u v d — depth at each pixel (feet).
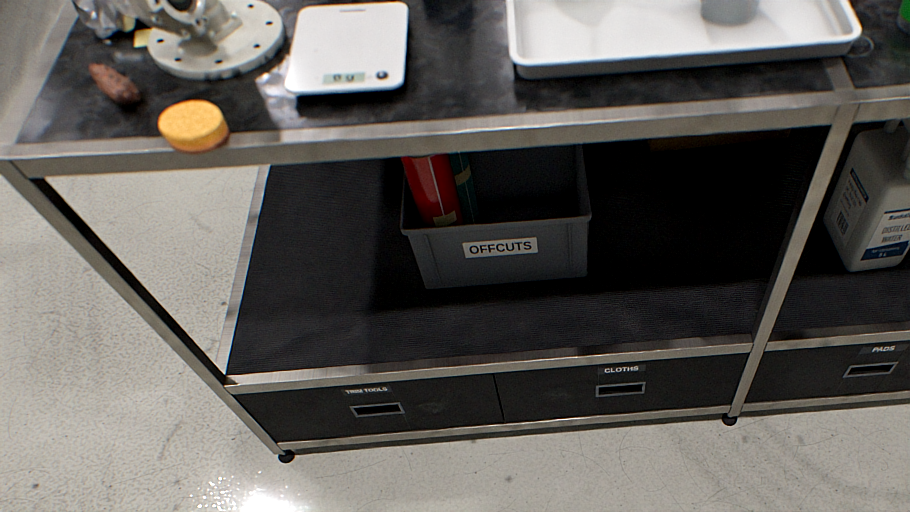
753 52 2.828
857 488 4.882
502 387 4.453
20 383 5.503
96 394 5.436
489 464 5.043
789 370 4.565
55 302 5.930
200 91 2.860
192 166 2.749
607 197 4.915
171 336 3.682
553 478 4.973
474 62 2.932
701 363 4.398
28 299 5.951
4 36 7.973
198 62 2.890
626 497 4.885
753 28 2.989
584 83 2.842
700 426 5.168
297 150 2.720
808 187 3.134
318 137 2.700
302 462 5.086
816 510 4.803
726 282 4.483
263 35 2.984
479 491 4.934
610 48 2.940
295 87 2.766
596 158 5.133
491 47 2.985
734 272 4.521
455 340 4.283
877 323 4.291
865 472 4.945
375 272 4.590
